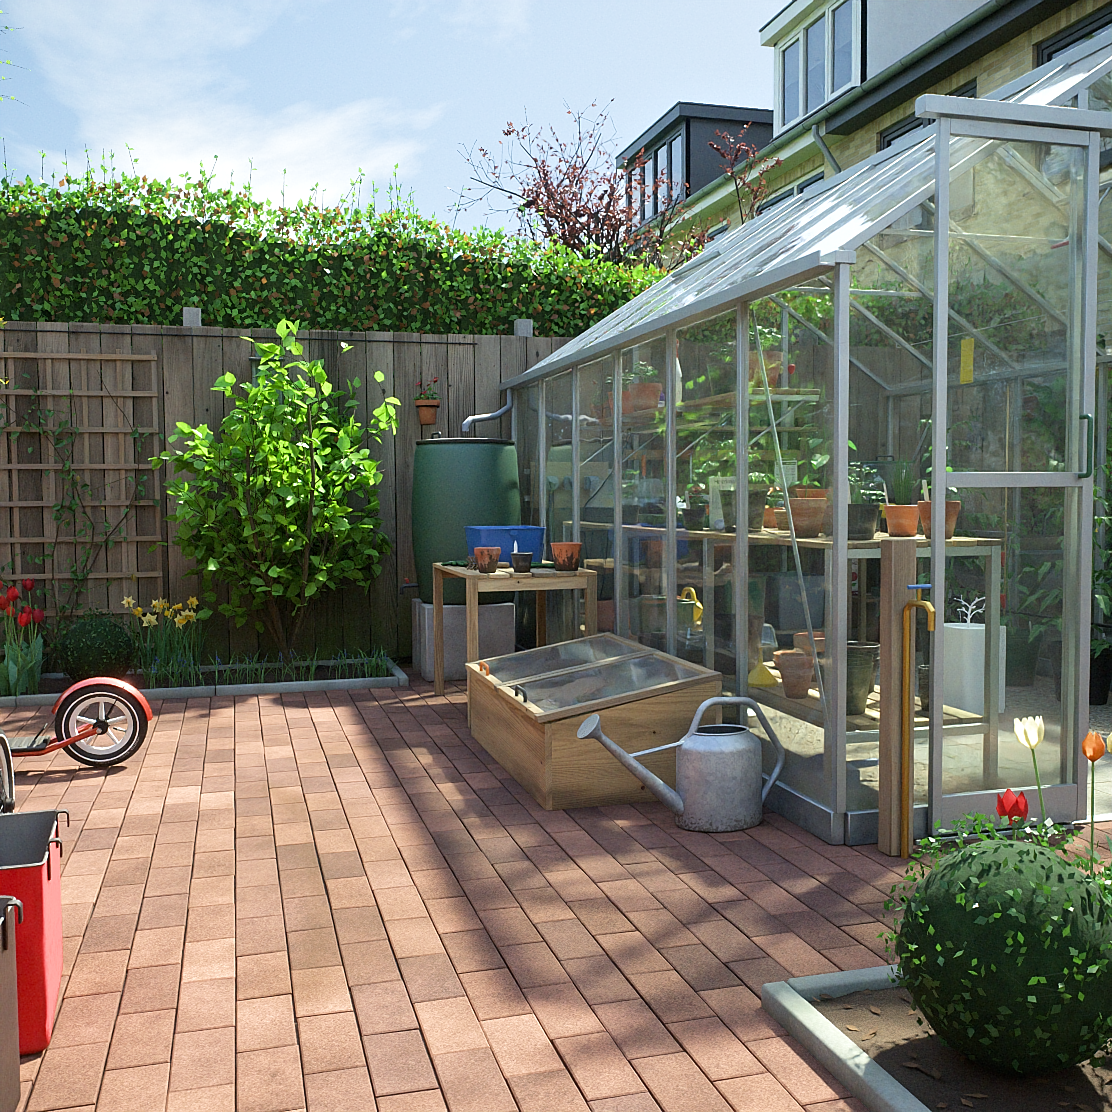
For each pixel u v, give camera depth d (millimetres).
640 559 6711
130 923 2522
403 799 3533
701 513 4241
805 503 3484
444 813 3370
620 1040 1968
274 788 3678
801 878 2784
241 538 5598
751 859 2932
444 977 2229
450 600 5754
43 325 5777
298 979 2223
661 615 5523
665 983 2194
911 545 2905
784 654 3708
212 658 6084
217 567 5448
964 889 1755
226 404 6036
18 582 5797
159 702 5222
